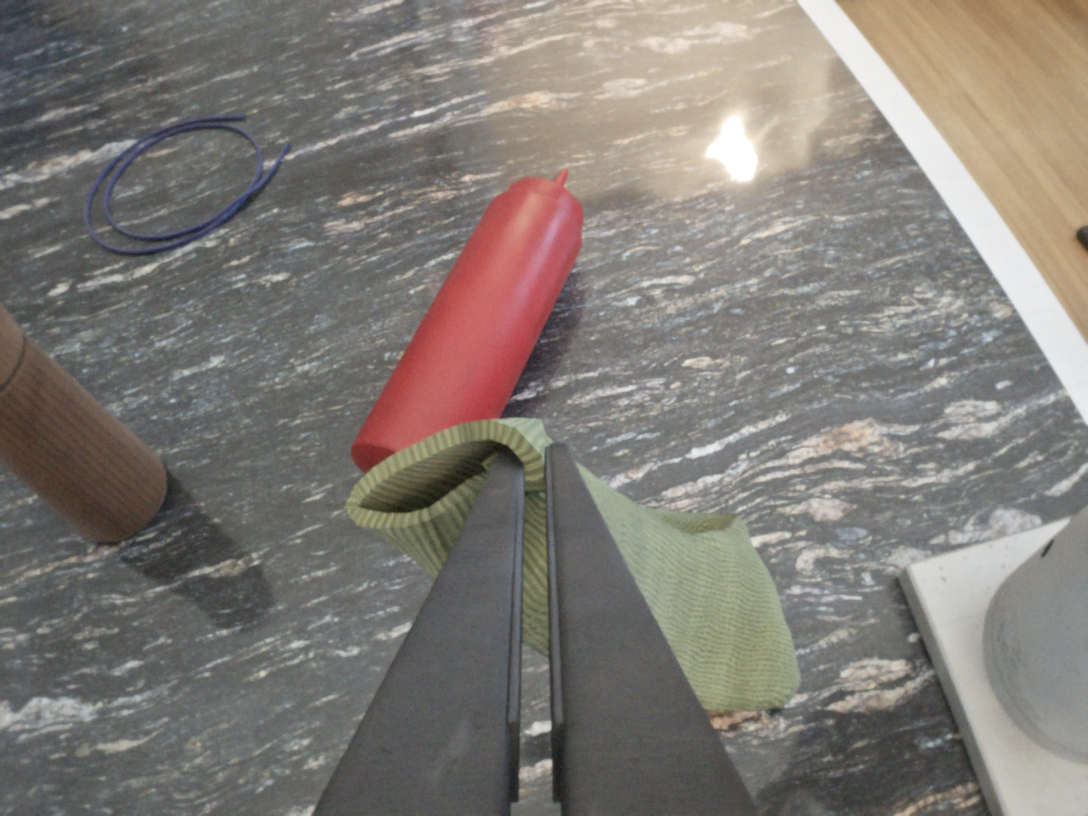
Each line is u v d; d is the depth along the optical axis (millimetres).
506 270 384
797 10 569
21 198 537
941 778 298
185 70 597
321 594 364
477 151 510
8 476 413
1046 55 1613
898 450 376
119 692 346
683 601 292
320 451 403
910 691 318
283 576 370
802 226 454
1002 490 359
